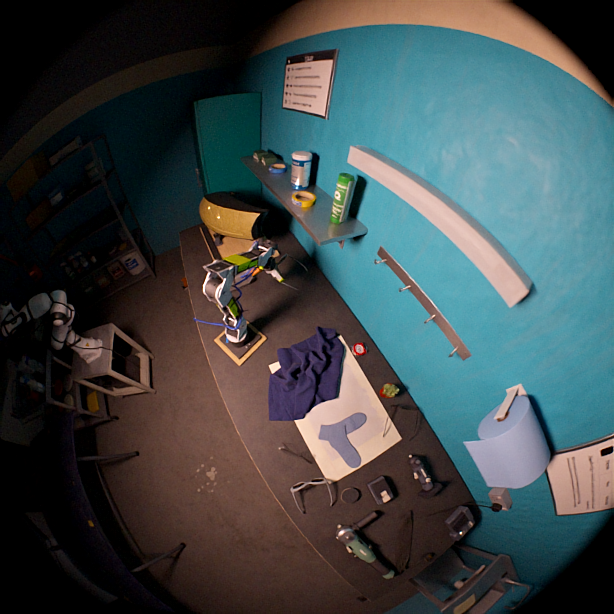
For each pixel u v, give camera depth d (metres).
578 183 0.111
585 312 0.177
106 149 0.947
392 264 0.719
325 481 0.619
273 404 0.811
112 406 1.291
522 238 0.291
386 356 0.977
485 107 0.201
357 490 0.639
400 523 0.537
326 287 1.166
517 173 0.234
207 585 0.491
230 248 1.227
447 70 0.198
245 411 0.782
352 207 0.780
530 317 0.325
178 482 1.104
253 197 1.605
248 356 0.902
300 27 0.345
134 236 1.769
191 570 0.570
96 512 0.557
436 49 0.166
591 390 0.151
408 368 0.851
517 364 0.380
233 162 1.254
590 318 0.165
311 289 1.148
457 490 0.608
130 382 1.138
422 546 0.445
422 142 0.398
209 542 0.833
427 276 0.602
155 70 0.627
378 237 0.730
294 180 0.832
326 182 0.847
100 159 0.923
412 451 0.737
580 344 0.194
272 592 0.575
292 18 0.312
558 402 0.250
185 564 0.599
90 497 0.634
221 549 0.814
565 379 0.235
